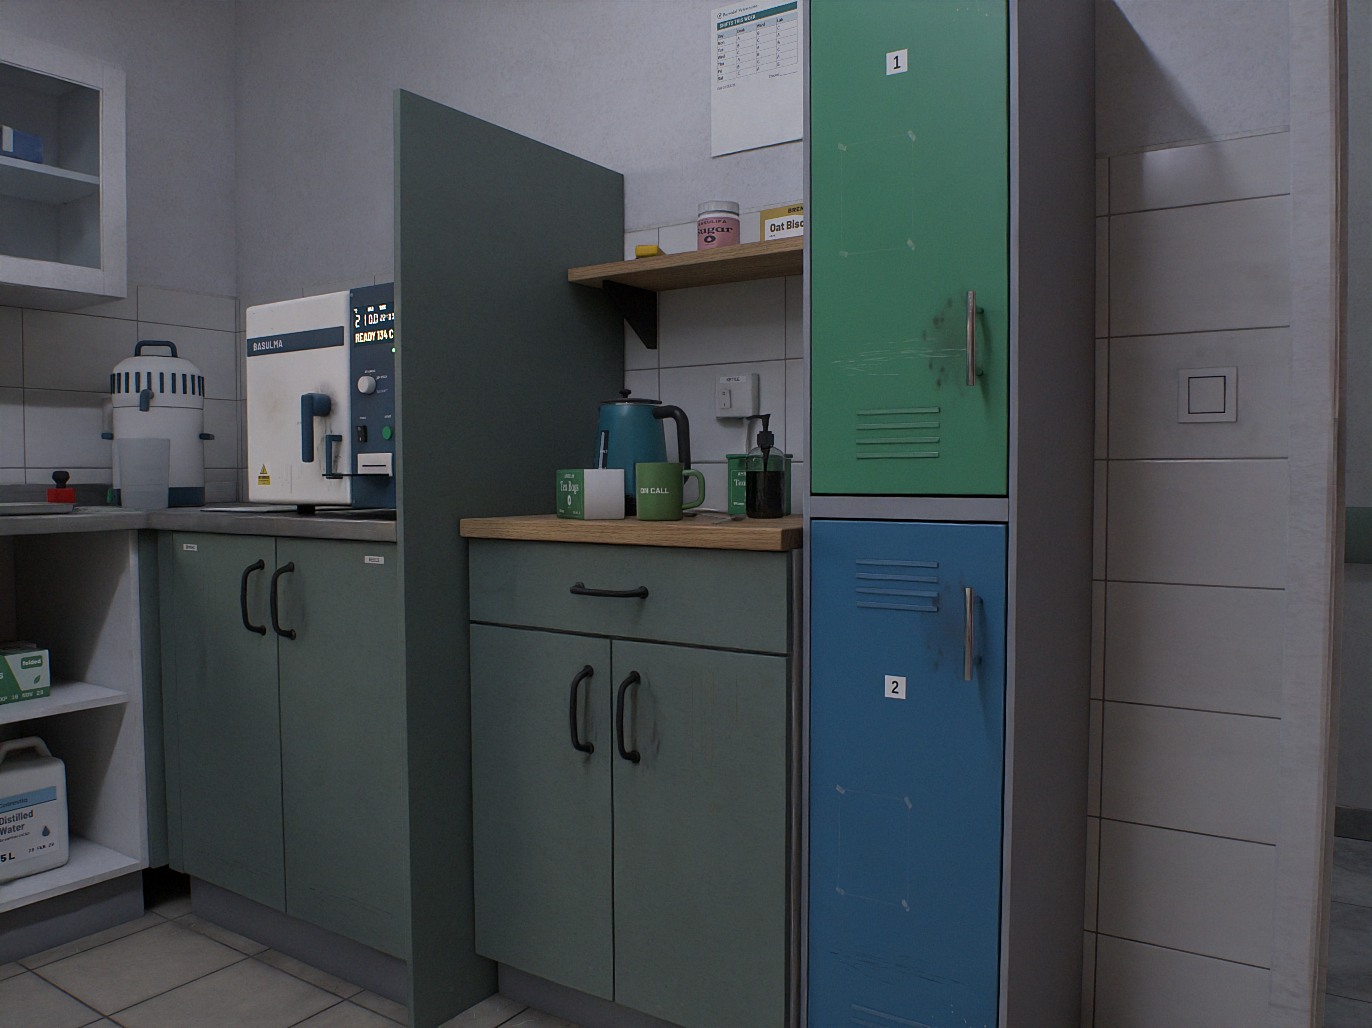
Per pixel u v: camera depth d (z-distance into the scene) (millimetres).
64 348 2612
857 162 1433
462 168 1819
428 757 1784
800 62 1969
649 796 1638
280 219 2886
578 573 1702
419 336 1747
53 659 2403
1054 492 1486
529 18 2350
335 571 1863
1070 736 1606
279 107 2874
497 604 1806
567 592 1716
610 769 1680
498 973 1925
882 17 1403
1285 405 1546
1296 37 1504
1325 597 1516
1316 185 1499
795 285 2000
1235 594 1594
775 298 2025
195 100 2890
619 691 1613
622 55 2208
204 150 2918
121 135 2400
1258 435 1568
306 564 1909
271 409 1976
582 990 1732
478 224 1856
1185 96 1604
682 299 2146
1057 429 1493
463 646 1849
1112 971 1715
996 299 1333
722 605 1550
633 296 2108
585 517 1747
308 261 2822
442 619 1805
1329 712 1526
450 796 1828
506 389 1926
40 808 2125
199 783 2141
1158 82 1625
